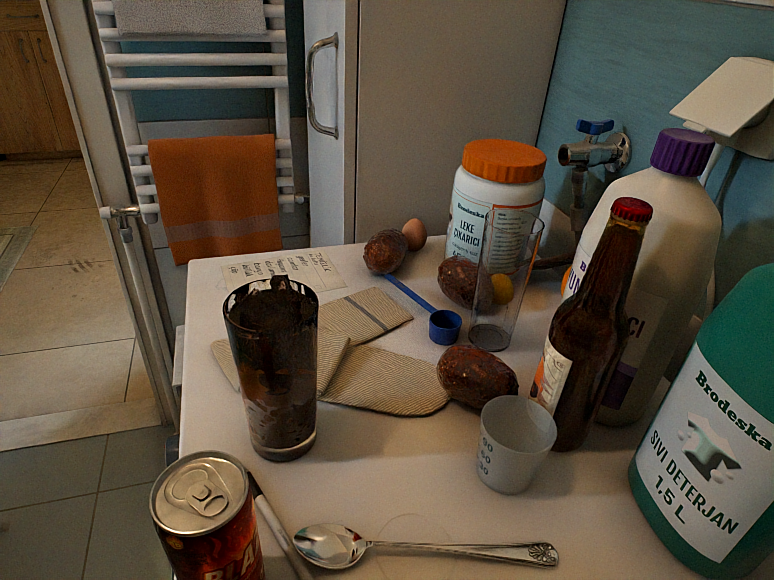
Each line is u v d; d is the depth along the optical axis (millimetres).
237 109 1067
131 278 1203
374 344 568
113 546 1185
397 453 446
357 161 737
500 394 467
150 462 1385
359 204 778
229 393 494
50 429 1448
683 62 530
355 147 735
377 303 622
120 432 1463
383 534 383
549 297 668
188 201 1047
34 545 1172
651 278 394
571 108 717
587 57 672
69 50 914
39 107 2969
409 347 567
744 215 487
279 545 371
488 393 465
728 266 510
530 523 397
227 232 1100
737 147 475
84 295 2008
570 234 756
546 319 626
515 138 793
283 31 933
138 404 1549
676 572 369
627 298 414
